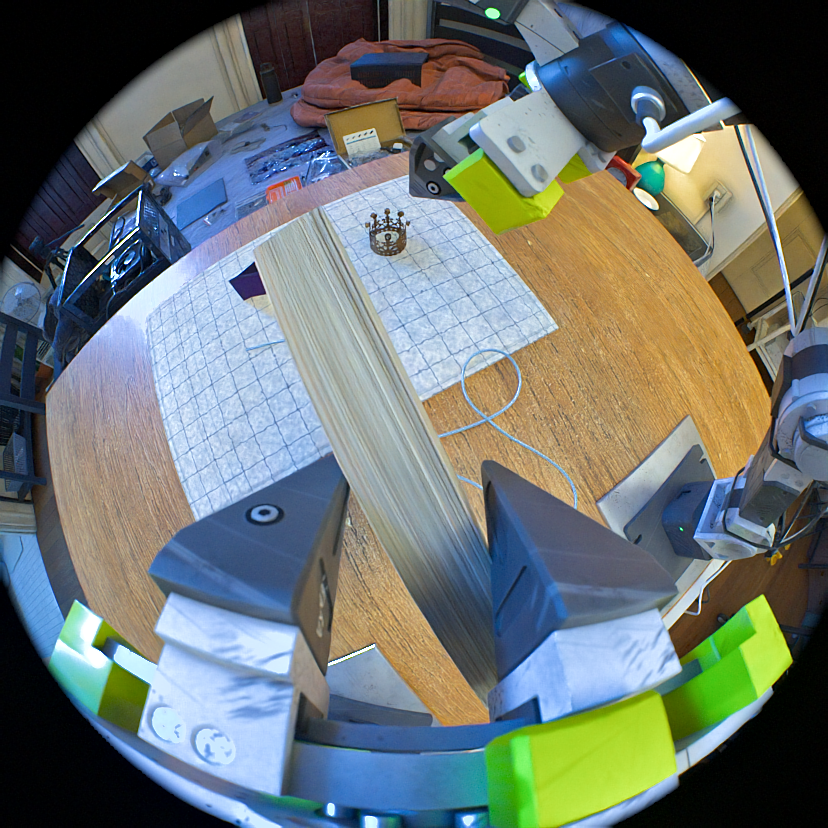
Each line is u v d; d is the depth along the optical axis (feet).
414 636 1.022
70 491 1.049
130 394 1.177
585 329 1.292
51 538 3.127
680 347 1.304
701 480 1.105
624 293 1.350
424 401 1.202
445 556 0.249
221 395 1.180
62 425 1.123
